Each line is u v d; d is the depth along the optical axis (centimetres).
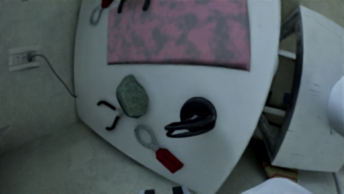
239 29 12.9
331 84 13.3
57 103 36.7
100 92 30.1
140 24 19.4
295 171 25.8
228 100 16.5
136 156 29.5
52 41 27.3
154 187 28.2
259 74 13.6
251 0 10.8
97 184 24.7
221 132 18.1
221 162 19.3
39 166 20.9
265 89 13.6
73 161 28.4
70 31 31.9
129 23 20.4
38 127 30.1
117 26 21.8
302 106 20.1
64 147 31.9
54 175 21.3
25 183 13.6
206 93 17.8
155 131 24.2
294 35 56.2
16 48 15.1
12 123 19.4
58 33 28.0
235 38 13.5
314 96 17.5
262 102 14.2
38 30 20.7
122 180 28.1
